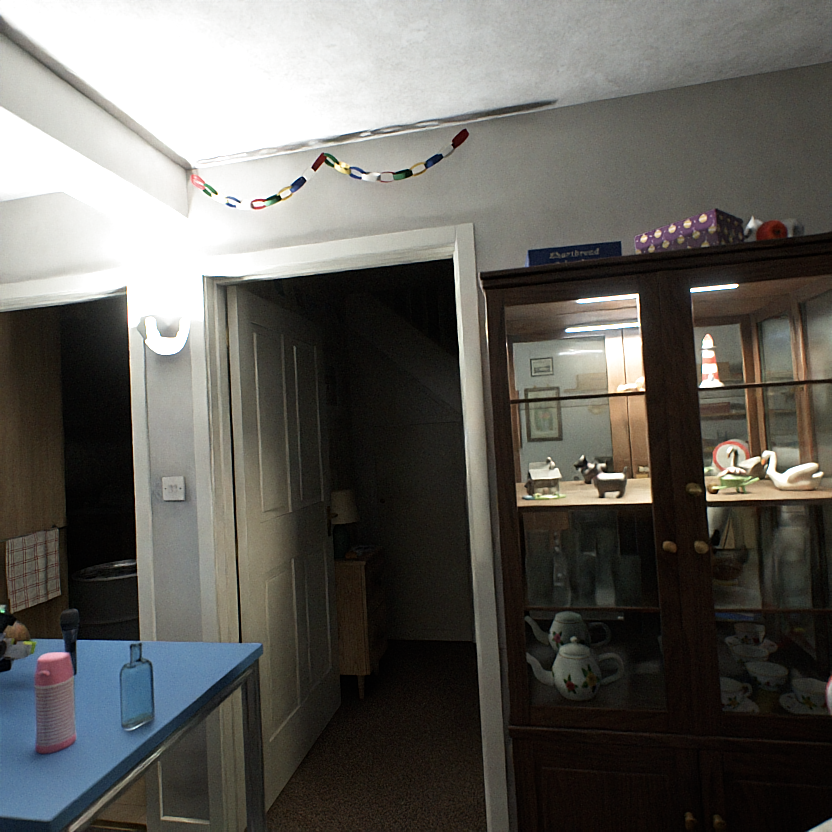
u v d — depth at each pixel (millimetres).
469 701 2866
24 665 1630
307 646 2562
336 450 3544
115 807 2176
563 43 1457
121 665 1589
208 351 1979
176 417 1998
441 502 3734
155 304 2028
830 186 1586
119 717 1282
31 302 2195
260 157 1956
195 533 1971
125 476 5261
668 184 1676
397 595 3779
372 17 1329
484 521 1748
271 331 2400
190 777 1950
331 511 2935
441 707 2820
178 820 1940
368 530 3827
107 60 1426
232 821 1939
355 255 1862
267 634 2196
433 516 3742
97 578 2885
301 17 1317
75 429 5384
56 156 1527
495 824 1717
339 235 1888
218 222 1984
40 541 2660
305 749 2445
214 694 1431
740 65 1590
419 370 3782
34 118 1388
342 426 3685
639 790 1321
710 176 1652
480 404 1760
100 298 2149
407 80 1574
